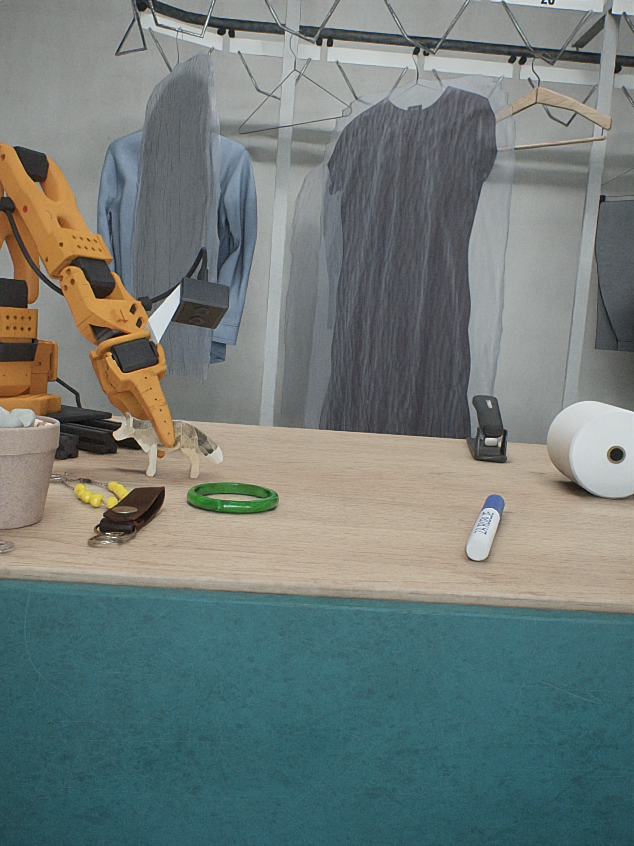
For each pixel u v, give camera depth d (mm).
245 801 395
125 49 2711
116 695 385
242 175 2342
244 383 2879
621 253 2571
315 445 857
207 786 393
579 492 695
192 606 381
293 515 534
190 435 628
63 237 643
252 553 440
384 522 534
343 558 443
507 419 2939
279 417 2900
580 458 670
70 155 2748
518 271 2869
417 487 664
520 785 401
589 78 2479
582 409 705
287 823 398
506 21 2753
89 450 716
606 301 2612
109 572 392
